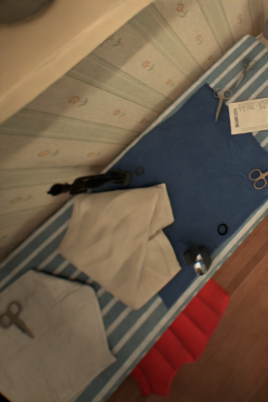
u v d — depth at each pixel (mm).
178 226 479
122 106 484
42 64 171
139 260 448
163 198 479
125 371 428
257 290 1181
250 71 555
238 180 492
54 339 449
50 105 359
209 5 467
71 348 443
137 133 605
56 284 467
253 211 474
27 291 473
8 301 474
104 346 437
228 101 541
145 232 454
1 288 482
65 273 477
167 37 441
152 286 448
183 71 564
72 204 511
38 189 477
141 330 440
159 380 1079
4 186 410
